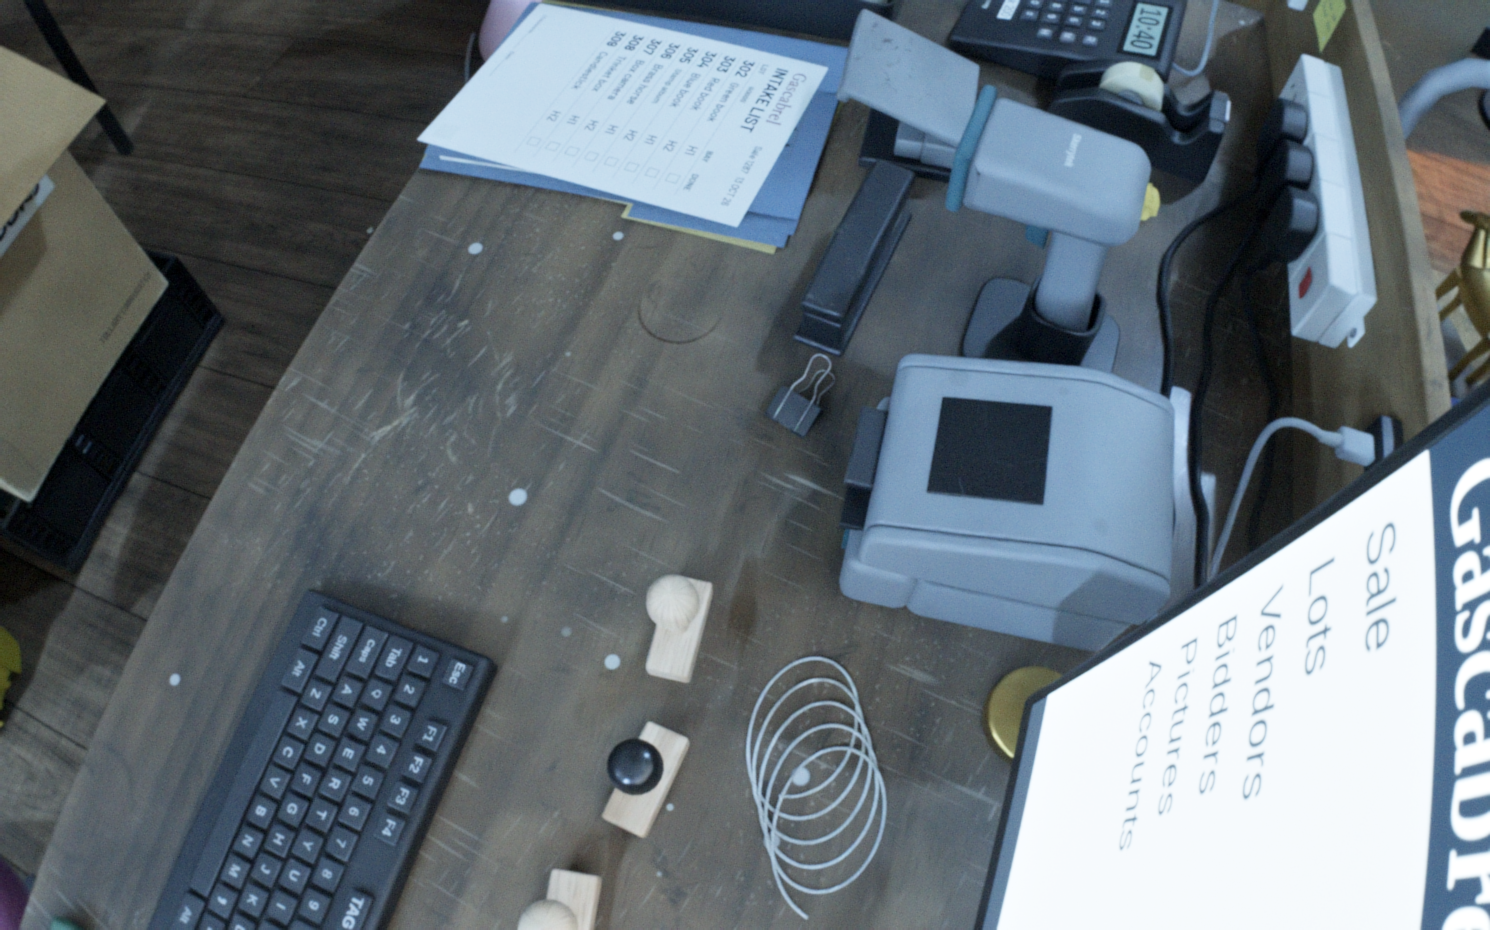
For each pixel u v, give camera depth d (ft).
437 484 1.910
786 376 2.053
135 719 1.638
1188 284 2.213
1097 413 1.529
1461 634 0.467
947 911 1.529
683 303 2.145
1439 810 0.434
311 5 6.627
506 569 1.822
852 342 2.100
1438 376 1.466
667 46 2.559
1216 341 2.130
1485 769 0.409
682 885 1.545
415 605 1.780
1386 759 0.500
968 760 1.659
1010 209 1.658
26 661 4.035
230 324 5.068
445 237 2.239
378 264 2.197
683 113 2.416
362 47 6.318
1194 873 0.687
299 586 1.791
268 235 5.405
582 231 2.250
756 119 2.408
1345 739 0.552
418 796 1.537
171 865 1.506
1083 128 1.651
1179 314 2.165
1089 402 1.540
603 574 1.822
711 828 1.594
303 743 1.591
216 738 1.631
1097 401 1.541
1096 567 1.401
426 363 2.056
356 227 5.428
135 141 5.892
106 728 1.624
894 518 1.504
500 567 1.824
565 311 2.130
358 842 1.497
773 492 1.916
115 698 1.655
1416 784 0.463
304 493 1.892
